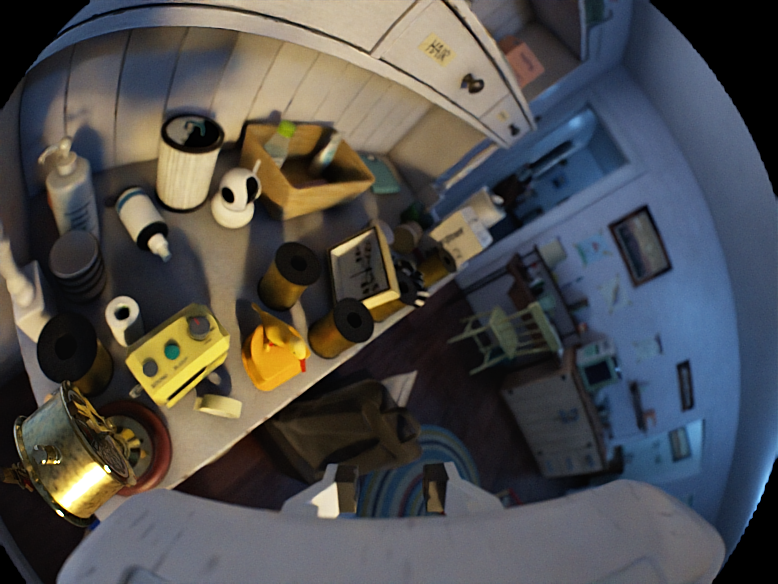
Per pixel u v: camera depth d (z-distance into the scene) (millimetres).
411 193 988
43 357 167
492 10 403
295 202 507
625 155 1402
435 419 1929
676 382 1686
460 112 402
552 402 2224
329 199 604
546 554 51
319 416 677
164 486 276
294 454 919
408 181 1007
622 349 2013
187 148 311
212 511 73
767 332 502
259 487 1091
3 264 107
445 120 813
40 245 236
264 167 478
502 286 2588
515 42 446
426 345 2163
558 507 67
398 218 853
